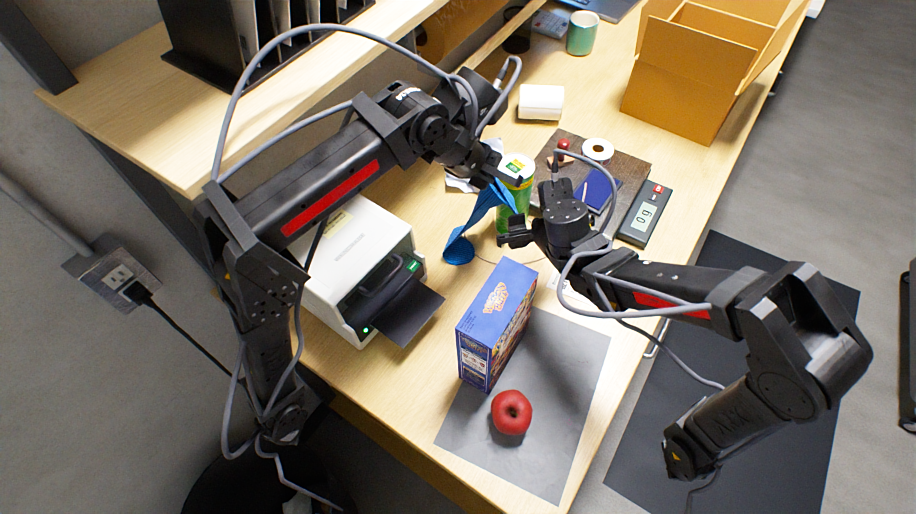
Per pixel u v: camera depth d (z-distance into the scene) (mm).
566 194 709
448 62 1292
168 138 496
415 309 823
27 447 759
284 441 736
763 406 473
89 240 692
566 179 708
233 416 1197
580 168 1036
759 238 2057
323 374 820
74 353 753
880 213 2122
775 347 403
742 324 422
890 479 1511
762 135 2424
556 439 751
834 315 420
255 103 526
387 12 629
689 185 1051
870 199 2169
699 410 585
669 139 1137
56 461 816
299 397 682
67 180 631
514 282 687
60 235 636
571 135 1096
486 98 569
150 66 570
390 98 519
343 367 826
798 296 451
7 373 680
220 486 1179
